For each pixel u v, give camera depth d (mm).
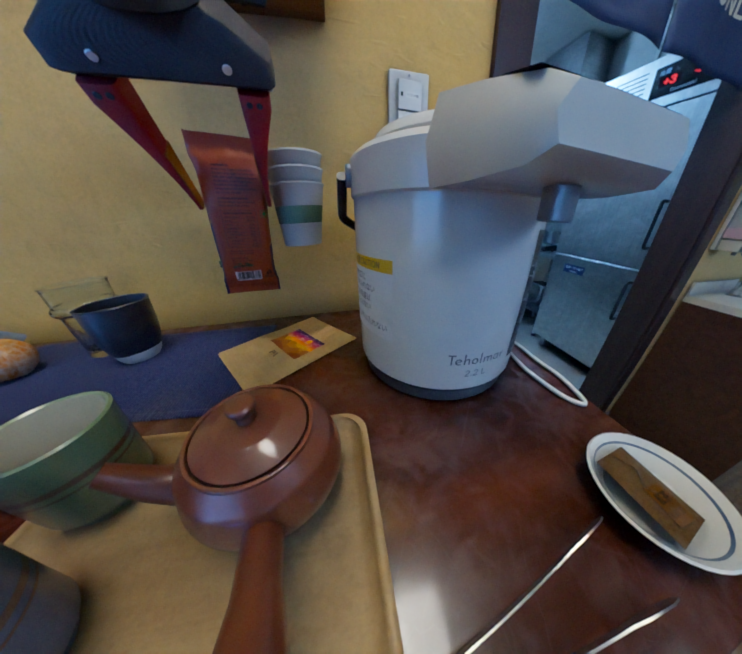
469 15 286
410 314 192
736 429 674
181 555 109
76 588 83
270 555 79
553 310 1649
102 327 237
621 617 89
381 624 89
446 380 214
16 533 103
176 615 88
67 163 257
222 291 398
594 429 193
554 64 1564
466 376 212
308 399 144
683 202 675
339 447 140
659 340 897
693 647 78
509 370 282
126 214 304
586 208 1290
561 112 64
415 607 99
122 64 96
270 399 134
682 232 691
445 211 146
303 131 317
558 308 1603
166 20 87
